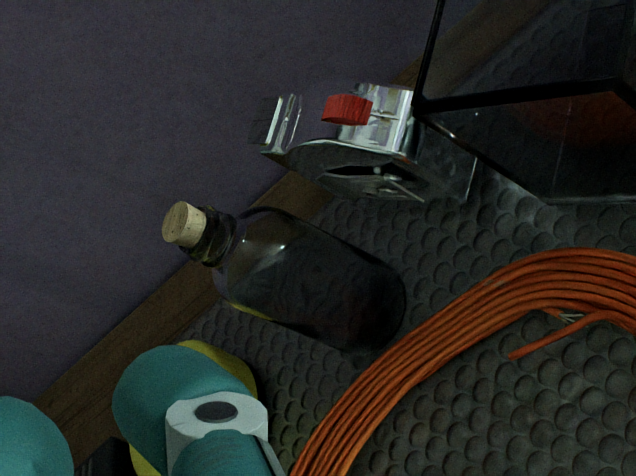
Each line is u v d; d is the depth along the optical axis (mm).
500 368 365
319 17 450
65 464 136
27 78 457
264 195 514
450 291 396
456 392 378
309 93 389
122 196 524
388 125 365
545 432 341
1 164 496
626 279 320
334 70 475
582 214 358
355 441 393
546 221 370
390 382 388
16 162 496
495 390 364
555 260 348
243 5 441
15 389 646
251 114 491
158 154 504
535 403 348
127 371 181
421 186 386
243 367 461
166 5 436
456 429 372
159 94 474
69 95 468
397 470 387
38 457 132
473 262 392
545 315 357
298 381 448
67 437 587
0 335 601
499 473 350
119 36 446
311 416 435
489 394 365
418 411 389
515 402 355
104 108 477
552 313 342
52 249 548
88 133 488
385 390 389
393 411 399
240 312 498
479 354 375
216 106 484
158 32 447
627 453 314
